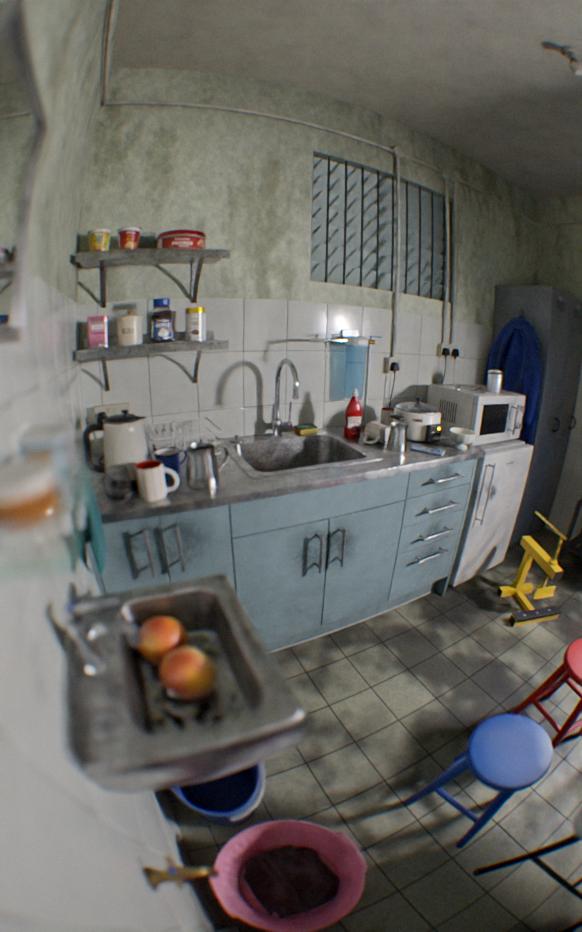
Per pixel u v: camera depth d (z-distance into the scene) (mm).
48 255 645
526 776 537
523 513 2252
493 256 2008
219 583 779
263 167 1275
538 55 548
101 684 477
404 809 777
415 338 1919
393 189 1583
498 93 923
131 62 768
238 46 793
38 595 445
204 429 1572
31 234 487
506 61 668
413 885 488
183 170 1146
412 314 1860
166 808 682
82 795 279
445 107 1173
